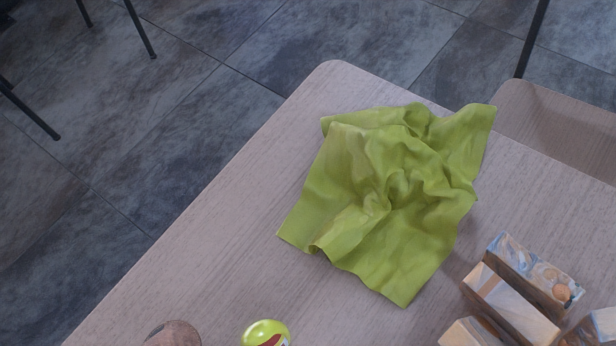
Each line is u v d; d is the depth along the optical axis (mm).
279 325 480
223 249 629
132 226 1550
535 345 472
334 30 1853
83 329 602
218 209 659
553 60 1649
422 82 1677
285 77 1770
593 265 559
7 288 1502
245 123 1692
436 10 1834
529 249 577
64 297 1461
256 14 1954
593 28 1694
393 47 1772
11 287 1501
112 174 1660
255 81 1783
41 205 1637
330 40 1830
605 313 448
